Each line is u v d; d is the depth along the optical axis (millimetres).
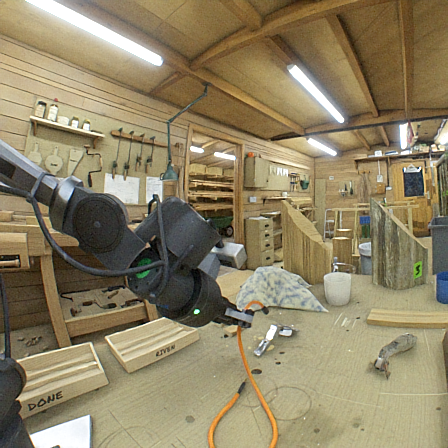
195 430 104
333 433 134
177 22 1116
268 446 105
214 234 196
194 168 4972
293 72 1734
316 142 4014
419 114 2911
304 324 461
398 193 4870
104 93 1321
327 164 5683
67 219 97
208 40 1368
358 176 5318
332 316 500
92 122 1209
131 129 1593
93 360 137
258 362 299
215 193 5267
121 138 1489
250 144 3404
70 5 520
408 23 1149
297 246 767
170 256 161
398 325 414
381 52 1743
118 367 158
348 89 2458
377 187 5020
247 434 120
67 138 981
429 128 3804
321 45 1660
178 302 158
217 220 4723
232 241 4765
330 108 2555
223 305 207
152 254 162
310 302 549
